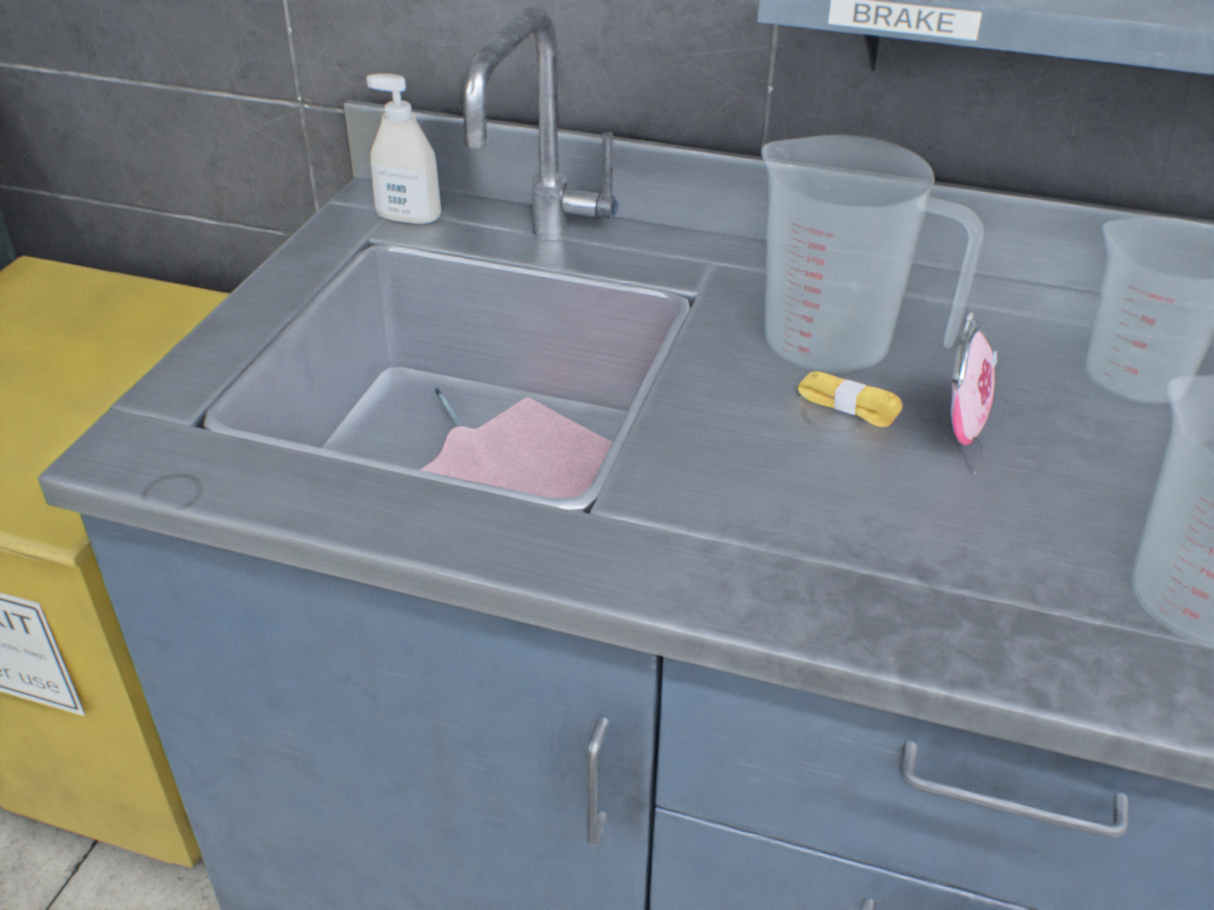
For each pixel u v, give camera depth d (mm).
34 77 1661
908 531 1032
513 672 1073
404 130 1394
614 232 1441
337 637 1125
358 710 1187
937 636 939
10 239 1793
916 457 1110
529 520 1043
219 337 1266
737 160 1374
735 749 1040
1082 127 1263
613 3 1342
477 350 1466
